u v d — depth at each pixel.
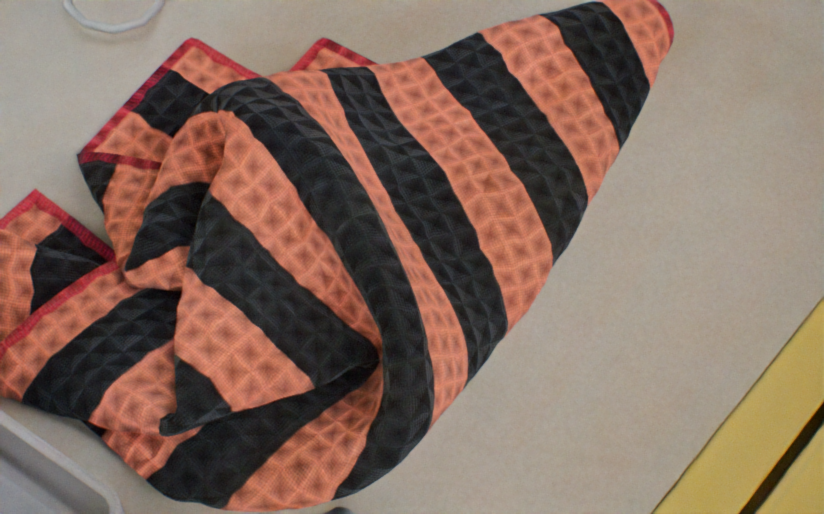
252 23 0.511
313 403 0.424
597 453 0.434
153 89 0.490
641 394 0.445
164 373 0.417
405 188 0.452
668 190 0.483
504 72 0.483
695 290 0.464
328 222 0.423
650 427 0.439
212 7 0.514
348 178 0.426
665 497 0.427
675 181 0.485
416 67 0.488
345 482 0.405
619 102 0.487
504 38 0.488
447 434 0.435
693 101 0.503
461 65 0.485
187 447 0.412
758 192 0.485
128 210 0.453
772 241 0.475
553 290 0.462
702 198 0.482
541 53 0.485
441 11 0.518
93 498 0.384
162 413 0.405
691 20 0.521
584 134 0.476
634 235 0.474
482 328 0.438
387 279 0.412
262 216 0.428
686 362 0.451
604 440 0.436
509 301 0.448
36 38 0.503
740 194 0.484
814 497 0.429
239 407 0.411
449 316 0.430
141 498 0.420
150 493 0.421
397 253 0.421
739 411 0.442
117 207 0.454
